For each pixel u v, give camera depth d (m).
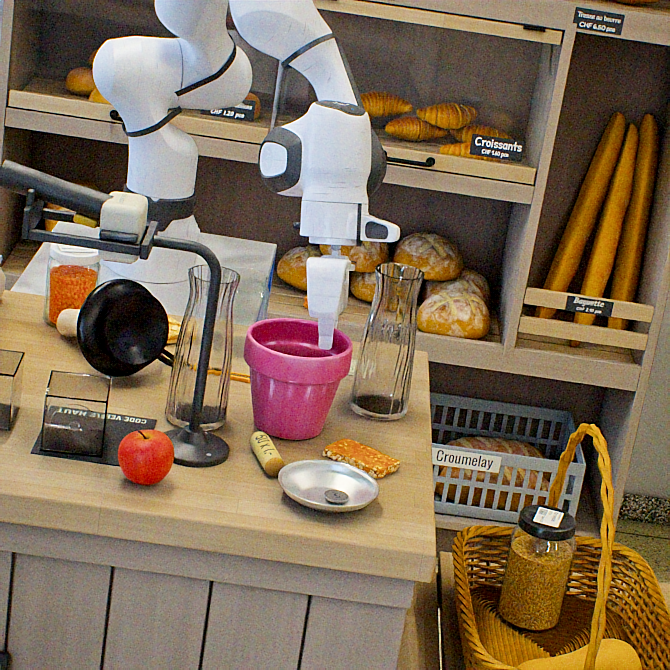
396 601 2.151
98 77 2.790
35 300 2.648
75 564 2.170
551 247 4.112
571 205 4.074
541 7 3.565
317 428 2.326
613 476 3.974
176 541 2.086
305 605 2.180
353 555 2.085
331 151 2.304
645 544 4.268
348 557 2.086
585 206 3.970
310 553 2.086
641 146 3.976
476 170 3.691
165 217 2.877
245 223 4.114
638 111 3.991
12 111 3.675
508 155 3.683
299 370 2.250
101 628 2.201
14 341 2.491
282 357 2.248
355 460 2.260
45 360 2.445
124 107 2.809
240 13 2.443
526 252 3.749
